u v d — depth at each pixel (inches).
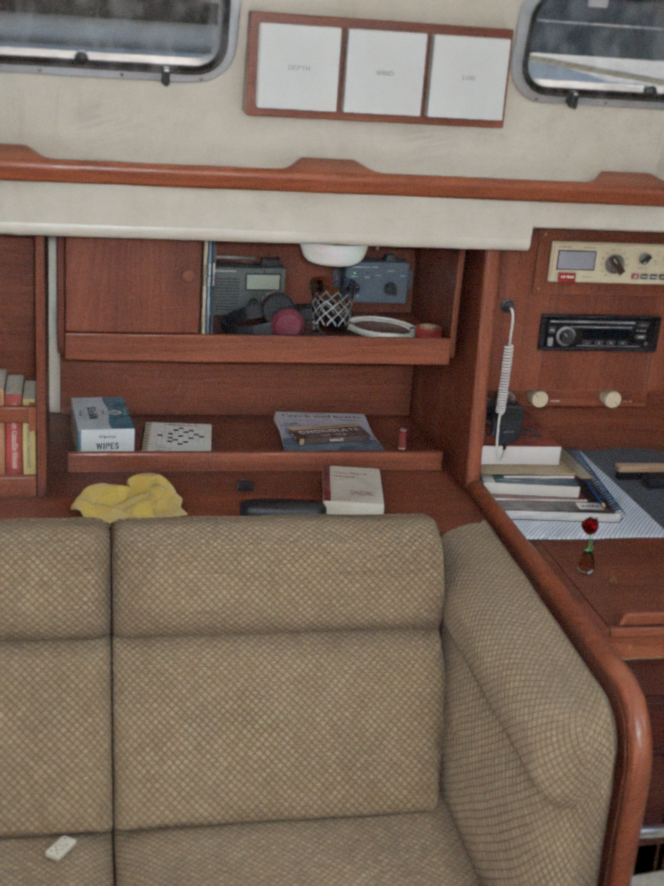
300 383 111.04
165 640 82.01
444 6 76.06
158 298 91.90
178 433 104.01
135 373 107.87
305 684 82.04
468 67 75.58
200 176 76.66
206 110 76.88
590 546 93.32
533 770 68.57
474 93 76.20
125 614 80.49
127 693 80.01
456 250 96.27
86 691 79.38
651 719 86.62
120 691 80.15
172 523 83.12
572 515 97.19
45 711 78.26
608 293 96.08
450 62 75.28
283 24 72.83
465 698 80.80
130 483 90.17
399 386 112.94
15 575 78.86
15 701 78.16
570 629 77.25
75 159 77.07
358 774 80.51
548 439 103.12
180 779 78.24
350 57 74.06
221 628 82.24
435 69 75.25
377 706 82.28
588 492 101.09
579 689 70.91
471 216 83.69
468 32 75.83
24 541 79.89
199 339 93.56
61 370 106.55
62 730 78.10
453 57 75.21
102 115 75.94
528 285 94.78
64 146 76.53
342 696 82.14
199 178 76.74
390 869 75.72
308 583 82.49
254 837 77.47
